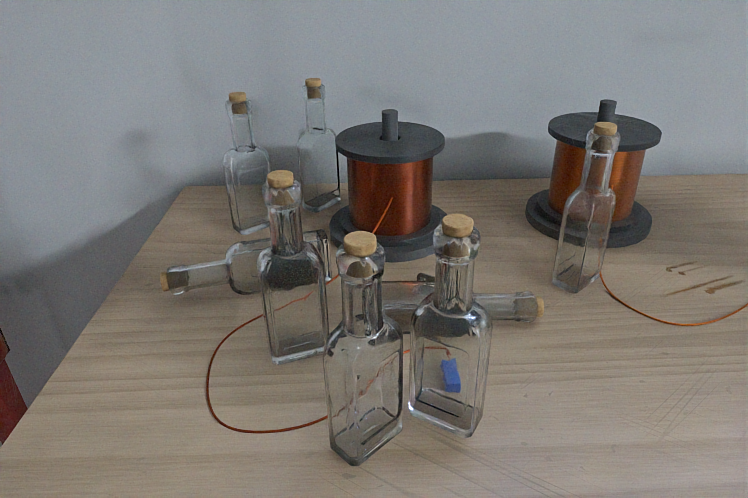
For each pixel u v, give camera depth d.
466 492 0.363
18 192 0.821
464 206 0.738
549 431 0.406
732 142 0.799
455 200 0.754
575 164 0.629
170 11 0.700
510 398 0.435
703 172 0.822
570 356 0.476
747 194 0.754
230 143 0.788
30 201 0.829
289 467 0.383
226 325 0.523
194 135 0.782
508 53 0.732
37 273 0.892
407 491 0.365
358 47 0.726
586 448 0.392
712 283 0.569
